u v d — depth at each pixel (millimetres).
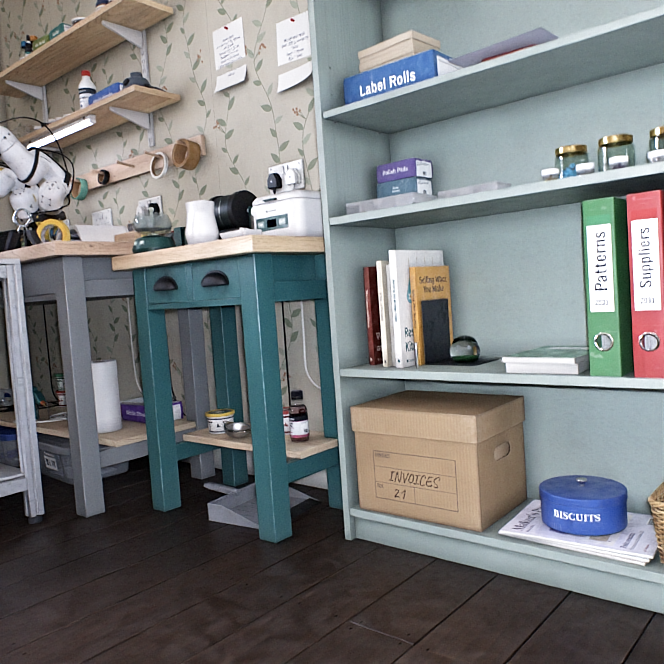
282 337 2078
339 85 1561
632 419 1380
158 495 1890
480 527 1351
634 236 1099
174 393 2485
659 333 1088
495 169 1530
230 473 2090
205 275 1664
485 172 1548
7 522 1887
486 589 1269
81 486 1876
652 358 1098
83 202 2792
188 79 2267
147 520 1816
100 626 1231
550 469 1508
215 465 2333
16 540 1731
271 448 1572
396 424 1458
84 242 1840
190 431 2171
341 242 1556
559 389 1477
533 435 1528
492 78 1299
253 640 1141
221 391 2083
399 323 1471
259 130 2063
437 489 1410
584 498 1260
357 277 1602
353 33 1606
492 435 1388
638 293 1103
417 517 1449
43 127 2559
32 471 1860
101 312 2777
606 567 1172
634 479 1388
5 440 2514
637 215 1093
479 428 1342
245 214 1872
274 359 1584
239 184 2145
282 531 1596
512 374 1258
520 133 1483
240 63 2092
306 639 1132
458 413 1368
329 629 1160
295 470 1649
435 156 1631
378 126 1617
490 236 1554
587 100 1382
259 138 2066
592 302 1154
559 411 1482
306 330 2007
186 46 2258
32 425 1855
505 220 1525
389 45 1473
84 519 1864
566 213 1432
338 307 1544
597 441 1432
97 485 1901
